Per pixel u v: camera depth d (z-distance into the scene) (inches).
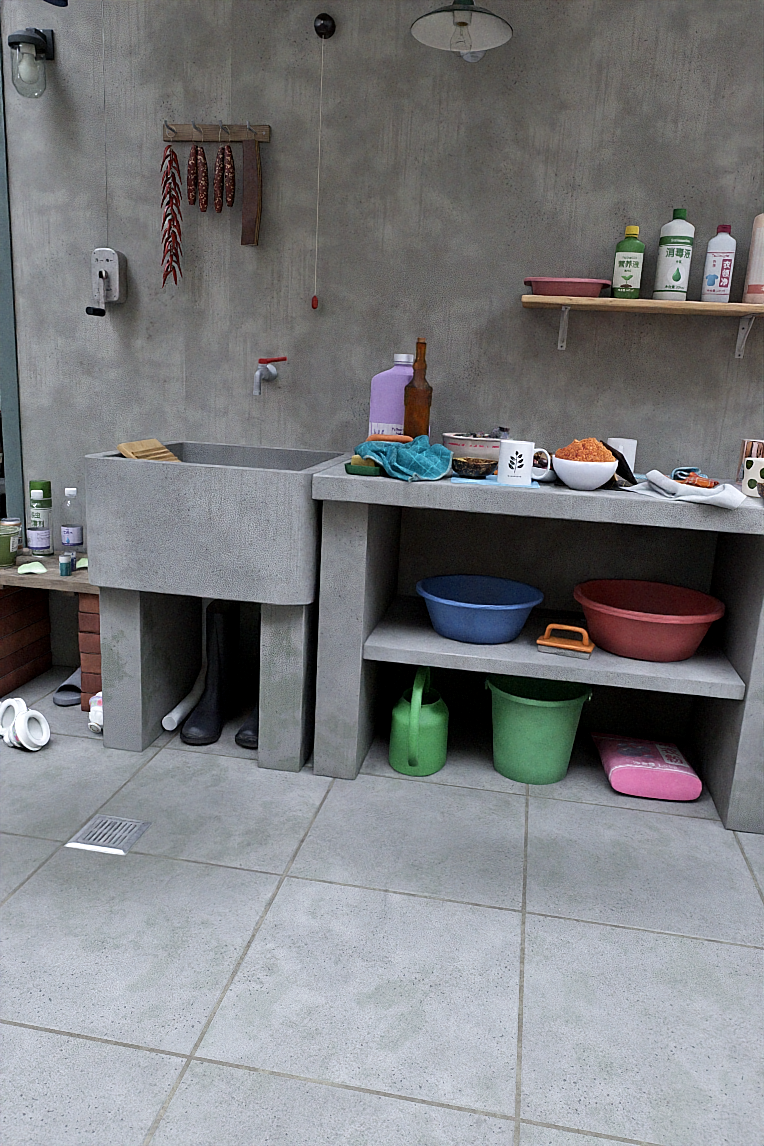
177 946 61.16
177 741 94.12
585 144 89.52
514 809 83.28
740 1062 53.41
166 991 56.73
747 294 86.31
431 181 92.98
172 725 94.81
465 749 96.08
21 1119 46.68
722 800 83.33
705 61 85.90
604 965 61.64
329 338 98.80
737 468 88.78
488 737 99.62
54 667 114.29
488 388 96.96
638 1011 57.28
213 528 81.51
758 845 79.11
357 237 95.68
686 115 87.28
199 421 103.84
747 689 78.23
